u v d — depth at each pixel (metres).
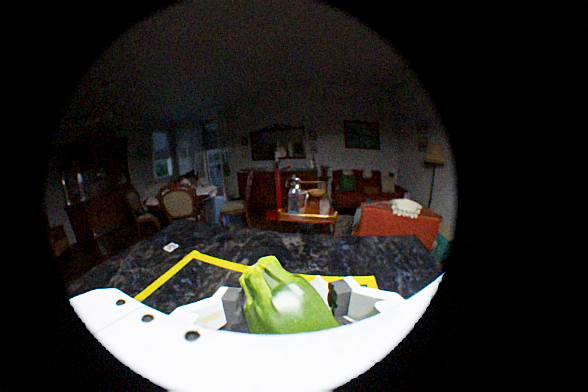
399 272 0.310
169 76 1.863
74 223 1.632
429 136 1.013
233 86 2.850
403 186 2.135
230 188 4.206
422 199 1.424
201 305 0.057
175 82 2.143
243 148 3.954
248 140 3.830
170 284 0.445
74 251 1.389
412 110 1.289
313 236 0.717
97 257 1.467
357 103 2.402
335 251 0.562
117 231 2.526
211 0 0.481
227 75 2.310
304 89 2.837
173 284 0.448
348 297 0.051
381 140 2.402
